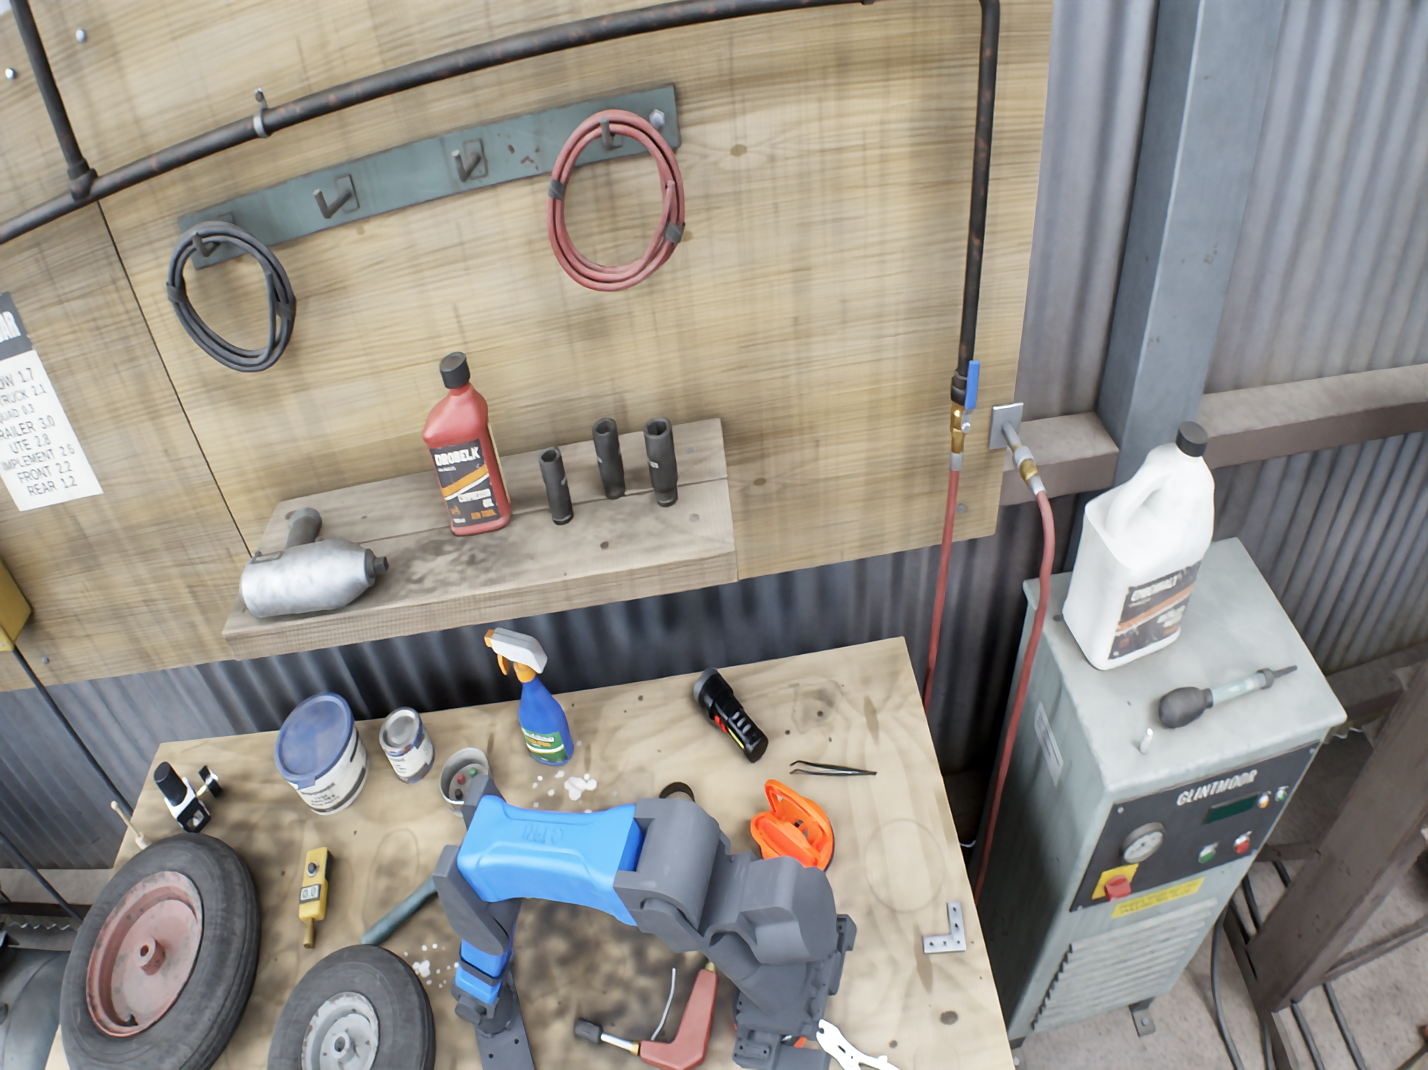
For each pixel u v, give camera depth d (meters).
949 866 1.043
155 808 1.256
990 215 0.929
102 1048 0.872
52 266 0.844
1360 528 1.479
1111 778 1.010
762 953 0.557
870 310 0.993
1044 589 1.004
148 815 1.246
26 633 1.187
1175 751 1.017
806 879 0.554
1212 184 0.929
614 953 1.027
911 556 1.418
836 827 1.110
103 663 1.239
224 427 1.006
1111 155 1.024
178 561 1.127
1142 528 1.035
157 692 1.464
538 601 0.909
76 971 0.949
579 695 1.330
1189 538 1.006
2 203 0.787
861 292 0.978
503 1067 0.927
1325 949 1.307
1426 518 1.495
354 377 0.986
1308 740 1.028
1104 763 1.027
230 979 0.961
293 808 1.234
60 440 0.984
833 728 1.222
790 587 1.436
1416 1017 1.414
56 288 0.861
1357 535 1.490
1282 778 1.071
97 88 0.740
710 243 0.930
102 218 0.824
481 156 0.841
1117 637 1.086
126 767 1.618
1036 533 1.392
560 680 1.507
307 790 1.171
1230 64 0.840
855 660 1.304
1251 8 0.800
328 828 1.203
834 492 1.150
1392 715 1.122
